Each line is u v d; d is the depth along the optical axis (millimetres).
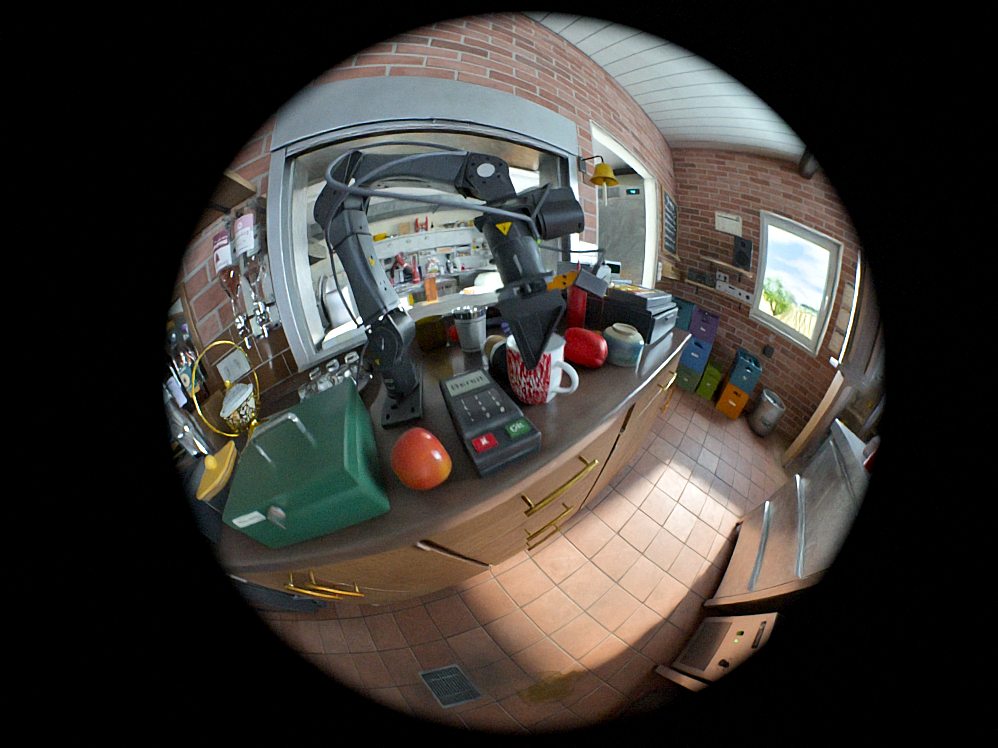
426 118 160
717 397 1548
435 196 2278
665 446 1175
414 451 160
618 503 890
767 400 867
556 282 241
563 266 611
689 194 1000
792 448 499
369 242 196
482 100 173
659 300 497
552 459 229
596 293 236
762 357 1016
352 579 128
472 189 171
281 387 284
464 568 370
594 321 593
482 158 136
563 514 444
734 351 1332
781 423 817
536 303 201
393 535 128
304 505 74
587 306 592
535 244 219
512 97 190
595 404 305
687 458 1040
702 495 763
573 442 247
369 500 128
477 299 655
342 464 107
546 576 584
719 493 719
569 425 271
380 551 122
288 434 113
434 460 166
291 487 67
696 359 1509
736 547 318
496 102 193
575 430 263
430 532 156
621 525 770
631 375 372
